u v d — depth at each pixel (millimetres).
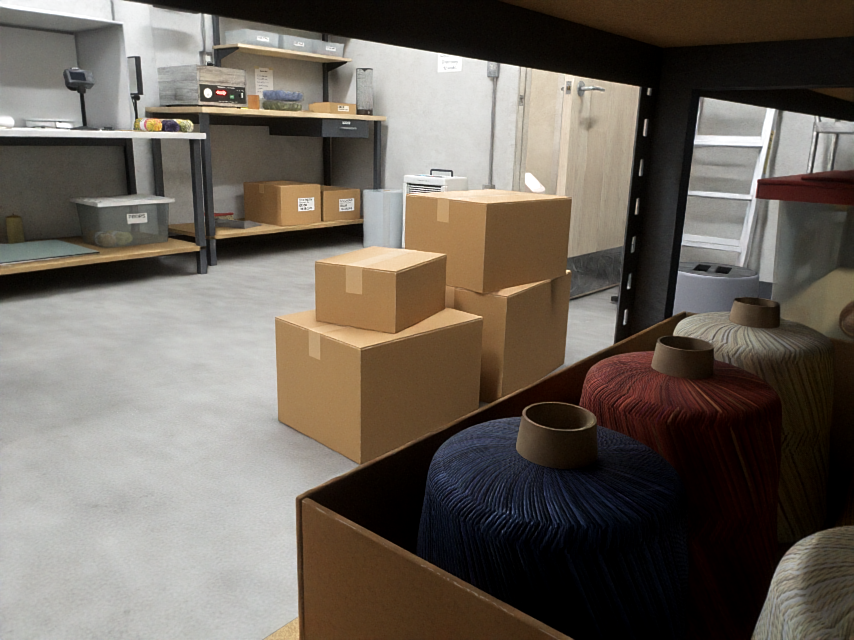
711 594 349
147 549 1311
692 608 351
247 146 4765
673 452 342
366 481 303
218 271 3888
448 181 4319
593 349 2629
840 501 537
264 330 2765
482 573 245
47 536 1344
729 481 341
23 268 3086
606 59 573
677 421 339
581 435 263
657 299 704
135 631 1097
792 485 453
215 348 2522
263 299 3272
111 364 2324
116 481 1559
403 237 4599
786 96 1012
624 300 701
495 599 217
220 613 1143
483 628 220
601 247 3523
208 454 1700
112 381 2169
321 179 5331
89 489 1521
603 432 299
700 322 490
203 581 1222
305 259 4322
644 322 717
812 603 199
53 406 1965
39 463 1632
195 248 3731
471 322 1855
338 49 5116
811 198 708
